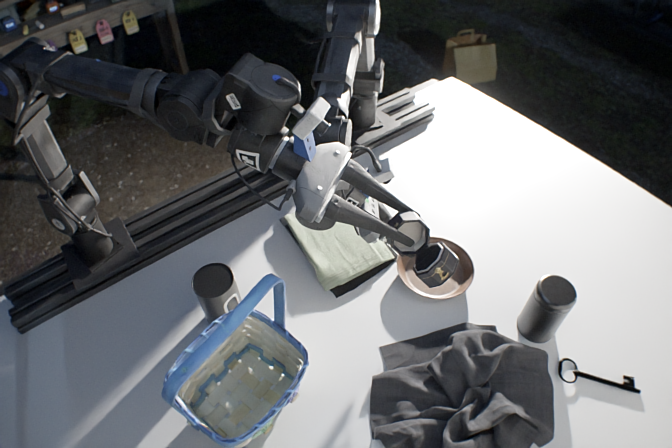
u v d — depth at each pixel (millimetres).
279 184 973
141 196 2289
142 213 917
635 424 622
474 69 2943
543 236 900
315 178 494
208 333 634
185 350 609
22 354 731
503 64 3188
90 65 502
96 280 792
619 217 932
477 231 915
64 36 1937
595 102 2832
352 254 854
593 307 777
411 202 977
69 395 681
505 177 1028
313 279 842
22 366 714
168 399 464
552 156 1081
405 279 826
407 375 695
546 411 650
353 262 841
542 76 3073
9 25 1862
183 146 2580
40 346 743
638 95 2933
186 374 471
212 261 877
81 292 806
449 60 3014
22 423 642
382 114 1133
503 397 637
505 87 2950
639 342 721
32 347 741
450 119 1194
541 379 677
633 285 806
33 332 763
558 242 888
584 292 801
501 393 675
